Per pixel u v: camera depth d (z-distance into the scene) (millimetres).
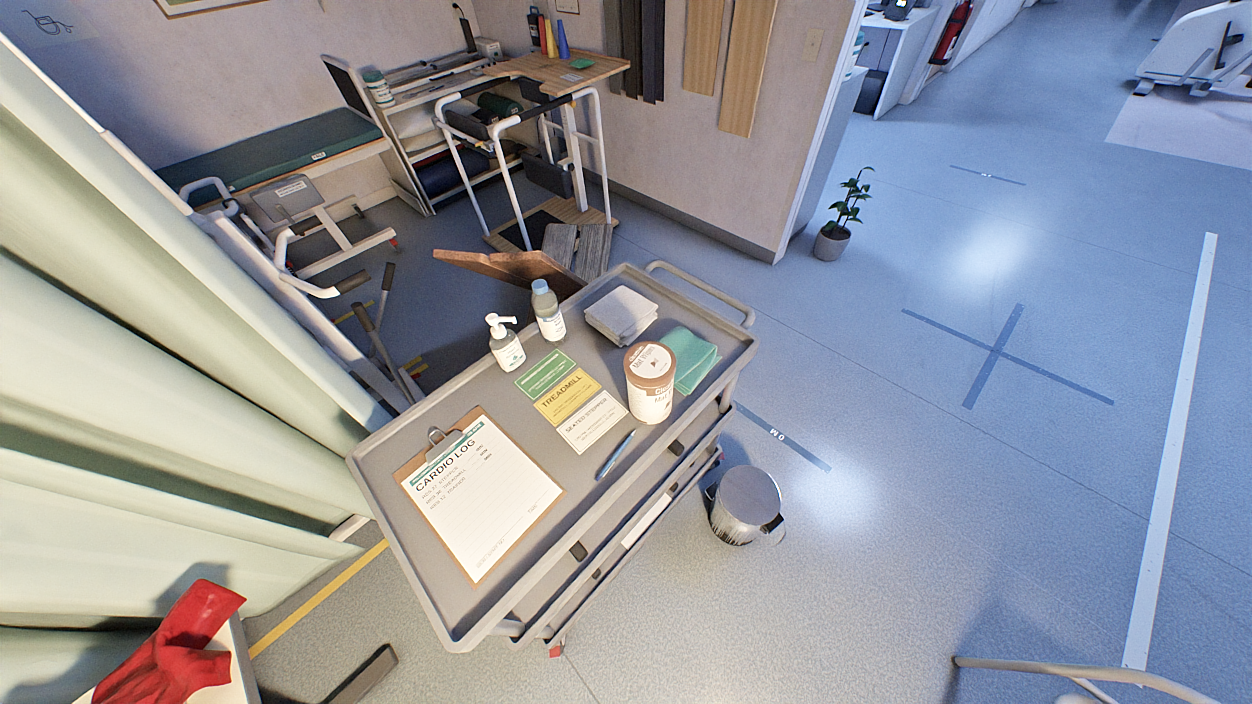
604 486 782
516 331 2267
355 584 1484
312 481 966
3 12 1805
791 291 2310
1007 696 1163
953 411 1753
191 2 2147
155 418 646
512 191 2104
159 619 1071
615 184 3112
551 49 2301
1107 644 1220
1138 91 3578
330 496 1036
